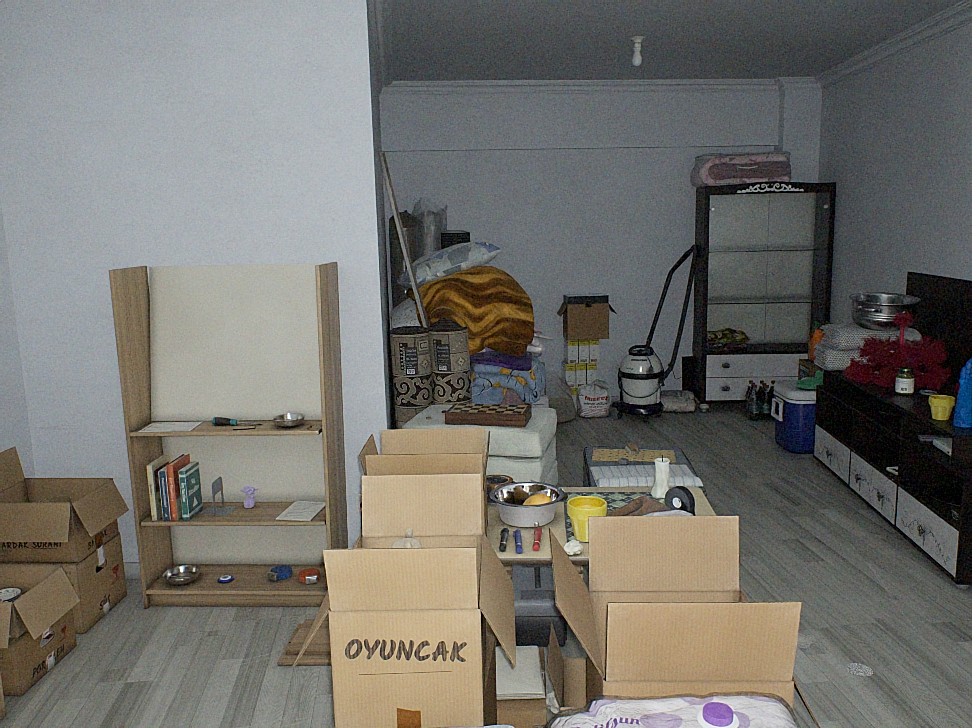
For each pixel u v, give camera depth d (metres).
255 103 3.286
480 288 4.867
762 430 5.897
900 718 2.532
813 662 2.857
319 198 3.338
